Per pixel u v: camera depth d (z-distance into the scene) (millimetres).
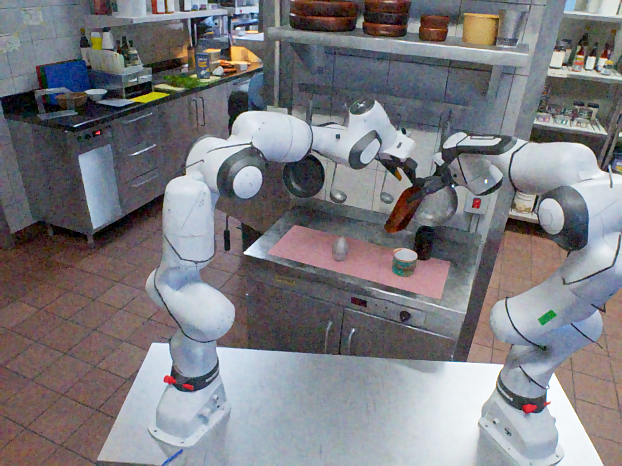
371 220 1889
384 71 1625
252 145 962
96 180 3103
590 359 2541
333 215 1935
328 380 1341
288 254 1651
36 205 3256
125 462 1088
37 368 2309
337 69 1686
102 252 3269
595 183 850
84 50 3341
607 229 839
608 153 3263
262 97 2051
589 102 3555
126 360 2389
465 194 1706
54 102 3152
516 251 3541
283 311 1705
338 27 1417
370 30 1380
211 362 1158
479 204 1654
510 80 1484
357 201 1892
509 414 1156
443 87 1573
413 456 1137
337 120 1772
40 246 3301
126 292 2885
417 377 1366
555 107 3443
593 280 864
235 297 2893
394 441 1172
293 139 1036
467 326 1947
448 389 1330
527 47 1330
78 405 2129
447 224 1784
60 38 3228
